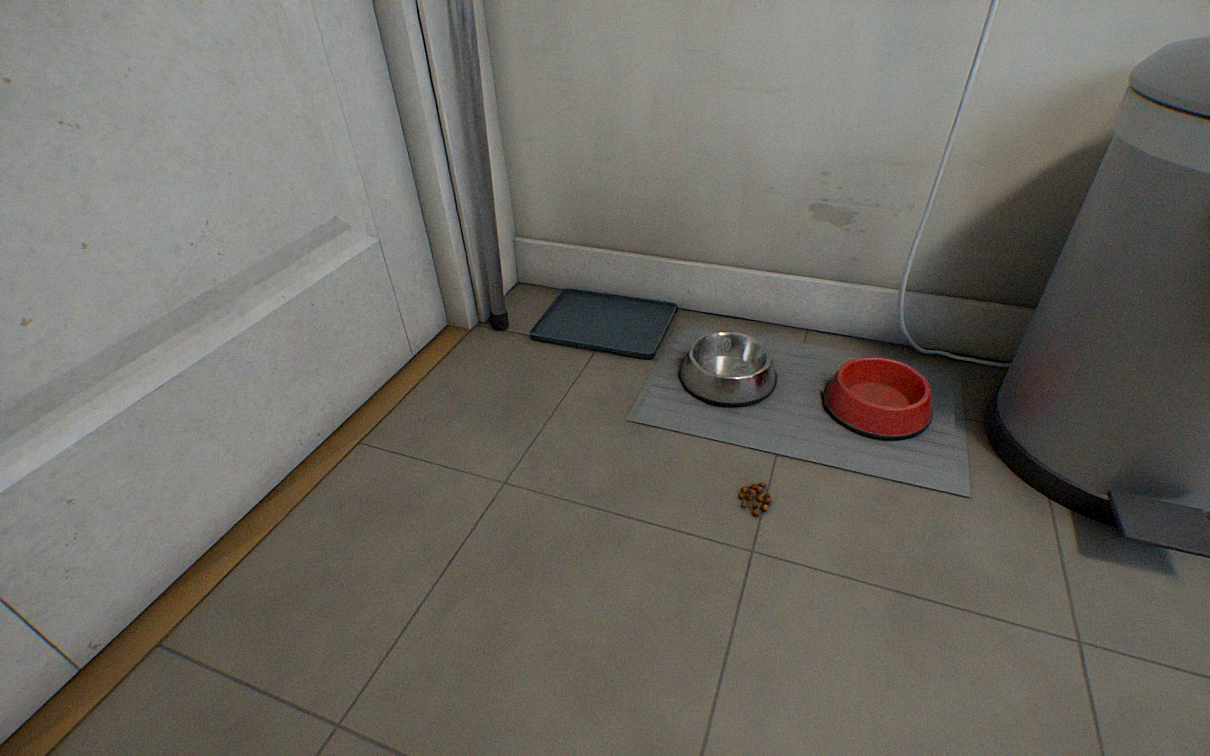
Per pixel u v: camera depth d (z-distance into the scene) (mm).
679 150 995
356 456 881
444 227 1008
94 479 614
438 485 831
